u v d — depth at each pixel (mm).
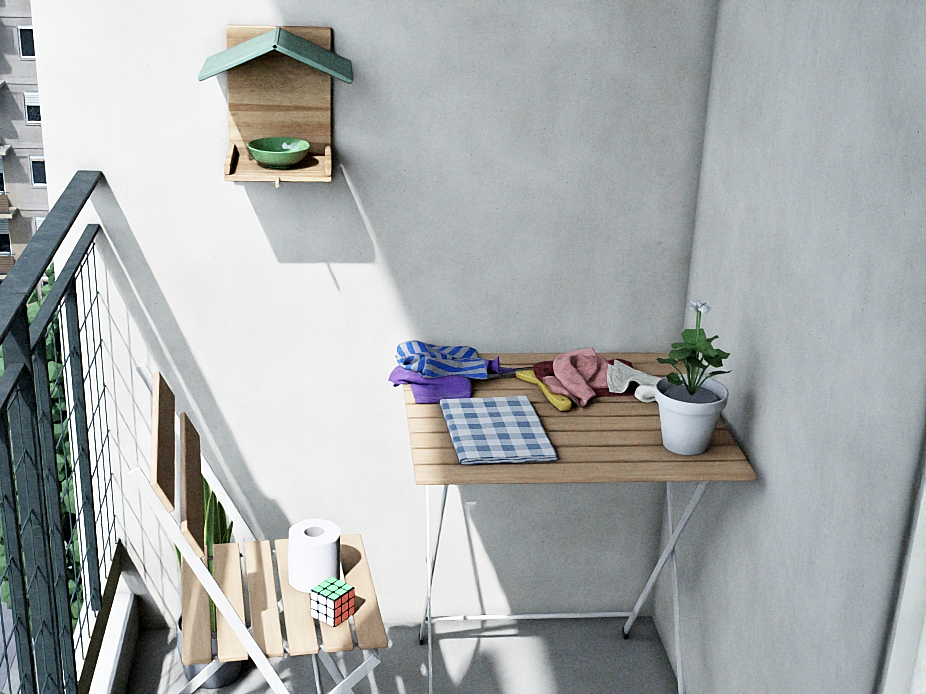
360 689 2806
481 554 2990
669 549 2614
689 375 2316
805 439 2098
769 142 2264
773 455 2249
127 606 2888
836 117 1966
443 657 2922
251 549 2470
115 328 2694
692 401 2301
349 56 2524
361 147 2596
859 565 1887
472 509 2942
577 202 2684
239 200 2614
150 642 2934
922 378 1685
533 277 2739
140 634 2961
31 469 2026
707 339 2304
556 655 2944
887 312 1789
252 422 2806
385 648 2945
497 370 2599
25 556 2084
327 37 2491
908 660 1787
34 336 2053
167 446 2148
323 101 2538
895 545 1767
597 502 2966
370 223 2659
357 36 2511
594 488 2951
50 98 2501
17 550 1919
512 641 2987
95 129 2532
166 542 2900
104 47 2474
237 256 2659
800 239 2117
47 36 2456
